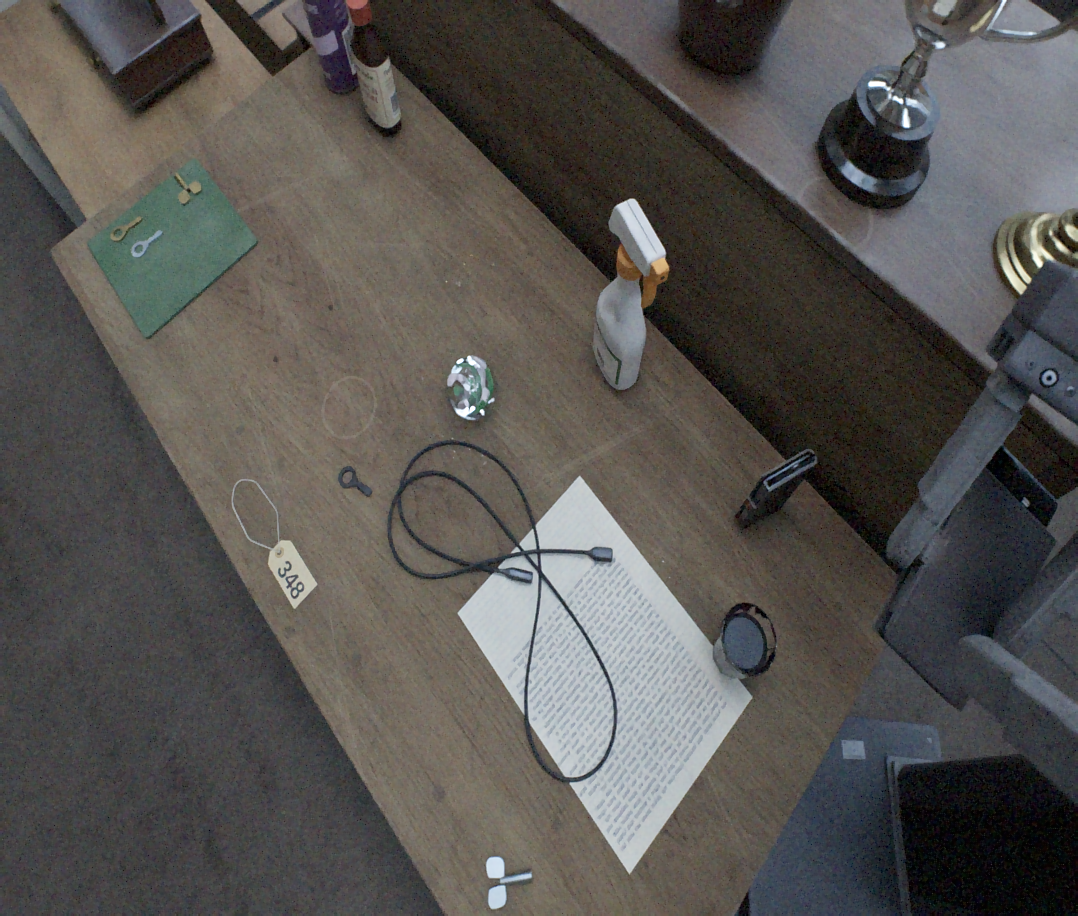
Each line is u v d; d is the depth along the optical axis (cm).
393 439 79.4
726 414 80.3
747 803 64.2
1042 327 28.9
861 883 114.4
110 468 172.6
